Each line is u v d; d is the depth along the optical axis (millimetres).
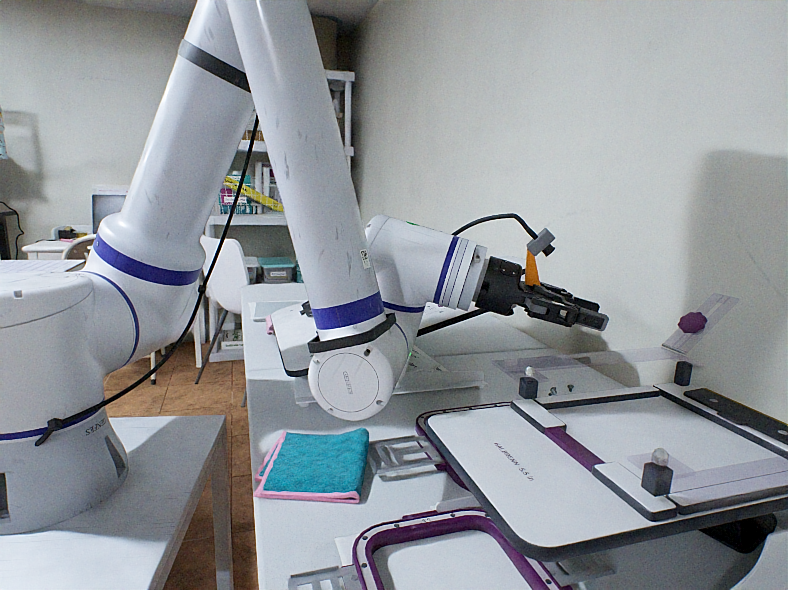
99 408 654
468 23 1736
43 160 3070
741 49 816
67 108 3050
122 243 719
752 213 808
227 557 948
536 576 479
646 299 1023
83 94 3059
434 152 2068
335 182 559
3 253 2973
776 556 453
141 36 3084
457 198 1871
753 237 808
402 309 694
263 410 861
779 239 769
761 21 784
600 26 1122
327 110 557
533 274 682
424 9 2118
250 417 837
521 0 1419
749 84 805
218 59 662
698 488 423
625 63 1055
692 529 400
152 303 760
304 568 512
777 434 515
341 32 3352
